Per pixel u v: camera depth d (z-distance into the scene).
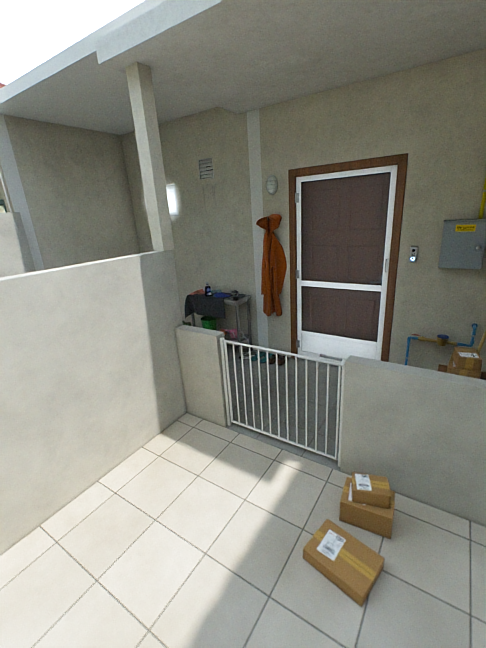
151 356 2.560
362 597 1.455
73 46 2.275
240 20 1.732
